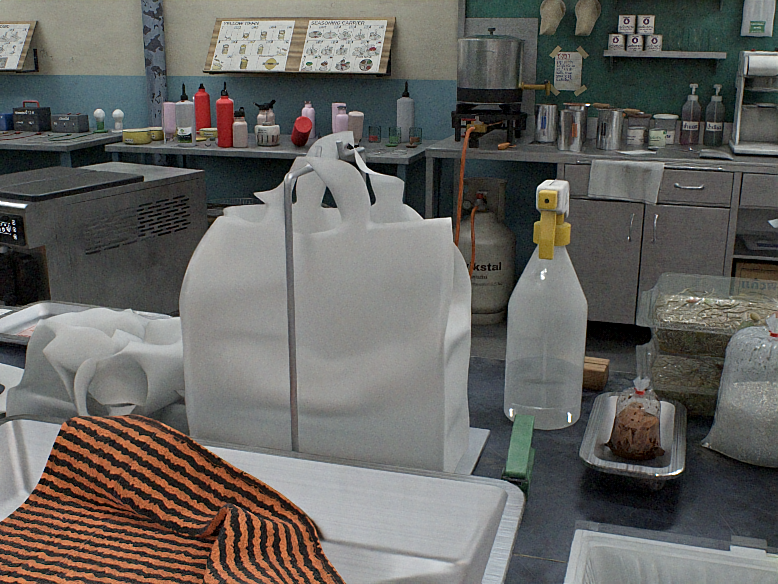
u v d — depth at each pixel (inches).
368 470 26.88
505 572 21.72
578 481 30.99
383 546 26.46
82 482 28.79
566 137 144.75
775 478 31.13
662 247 141.58
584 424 35.57
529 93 164.58
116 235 124.63
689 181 137.66
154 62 186.34
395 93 177.59
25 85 202.19
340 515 26.92
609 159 140.50
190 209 137.28
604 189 139.47
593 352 149.54
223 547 24.75
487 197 166.06
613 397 35.37
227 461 28.05
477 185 165.52
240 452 27.98
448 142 156.15
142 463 28.12
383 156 152.49
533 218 176.27
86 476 28.69
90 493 28.68
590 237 144.53
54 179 124.80
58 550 26.04
